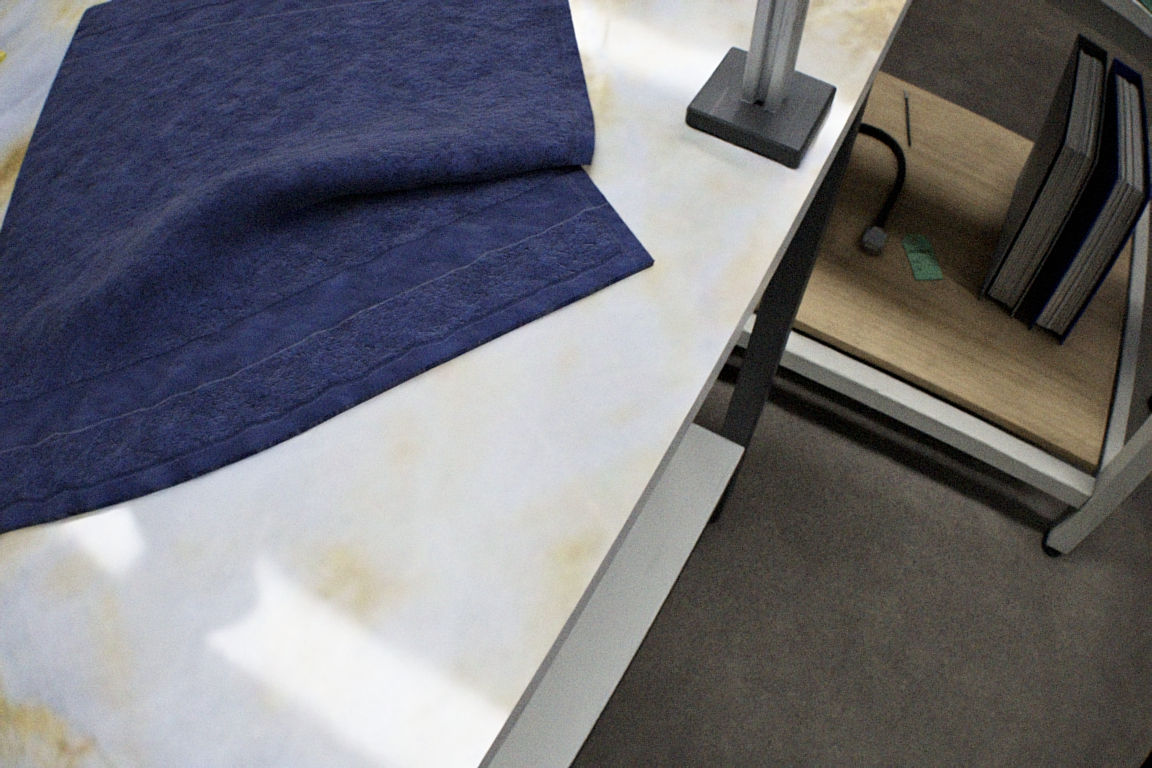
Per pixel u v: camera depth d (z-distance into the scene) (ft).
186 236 1.253
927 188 4.337
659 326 1.284
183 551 1.102
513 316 1.275
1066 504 4.105
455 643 1.051
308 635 1.051
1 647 1.012
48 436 1.168
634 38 1.615
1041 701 3.584
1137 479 3.245
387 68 1.550
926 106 4.666
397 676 1.028
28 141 1.510
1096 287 3.507
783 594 3.909
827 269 4.055
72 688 0.995
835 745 3.547
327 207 1.377
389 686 1.022
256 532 1.119
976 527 4.057
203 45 1.606
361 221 1.364
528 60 1.558
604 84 1.546
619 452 1.183
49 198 1.407
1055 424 3.640
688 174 1.435
